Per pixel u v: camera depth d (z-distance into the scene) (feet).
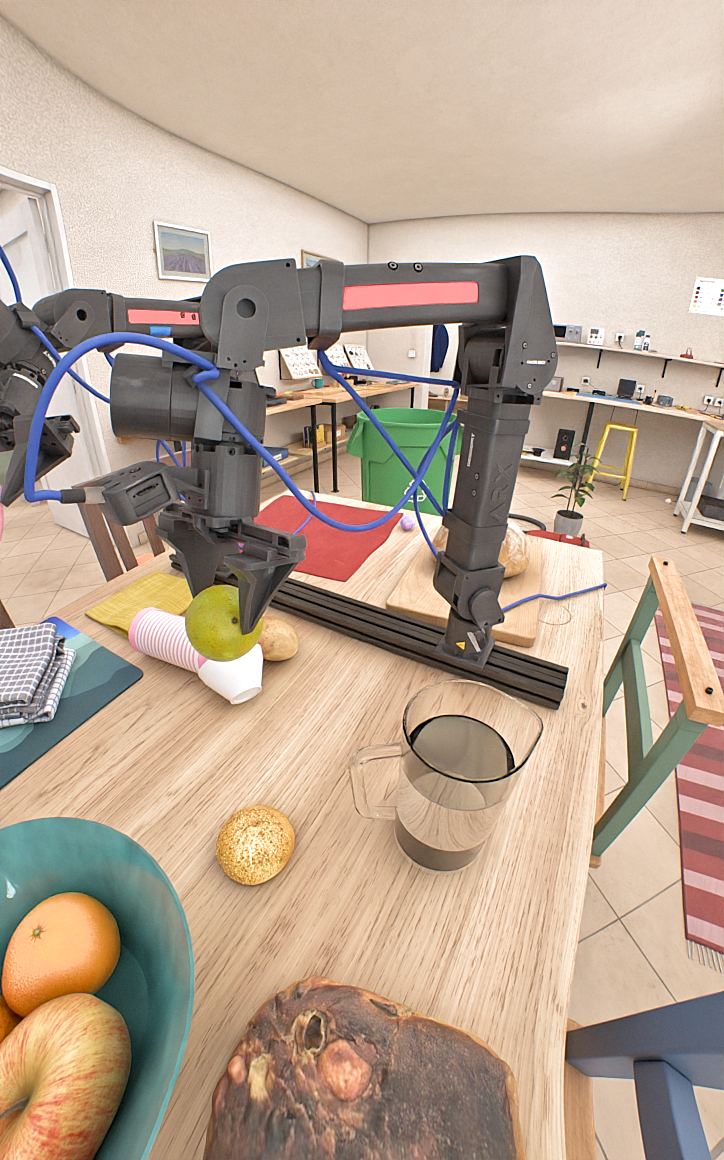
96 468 7.436
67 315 1.181
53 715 1.532
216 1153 0.496
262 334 0.846
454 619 1.724
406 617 2.072
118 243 6.016
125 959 0.844
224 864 1.059
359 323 0.940
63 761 1.384
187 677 1.821
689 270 9.143
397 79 4.871
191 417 0.902
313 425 10.162
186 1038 0.547
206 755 1.467
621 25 4.057
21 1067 0.540
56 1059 0.538
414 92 5.144
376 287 0.910
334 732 1.582
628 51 4.335
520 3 3.822
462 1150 0.475
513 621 2.099
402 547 2.986
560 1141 0.628
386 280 0.906
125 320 1.416
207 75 4.716
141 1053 0.673
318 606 2.149
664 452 11.757
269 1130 0.490
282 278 0.817
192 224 7.127
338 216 11.010
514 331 1.036
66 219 5.145
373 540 3.076
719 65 4.557
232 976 0.858
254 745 1.517
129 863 0.854
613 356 11.220
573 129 5.809
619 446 12.364
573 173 7.410
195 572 1.209
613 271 10.077
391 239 12.415
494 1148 0.479
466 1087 0.526
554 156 6.785
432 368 19.585
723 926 2.539
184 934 0.696
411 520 3.184
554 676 1.702
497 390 1.163
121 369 0.807
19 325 1.075
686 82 4.754
